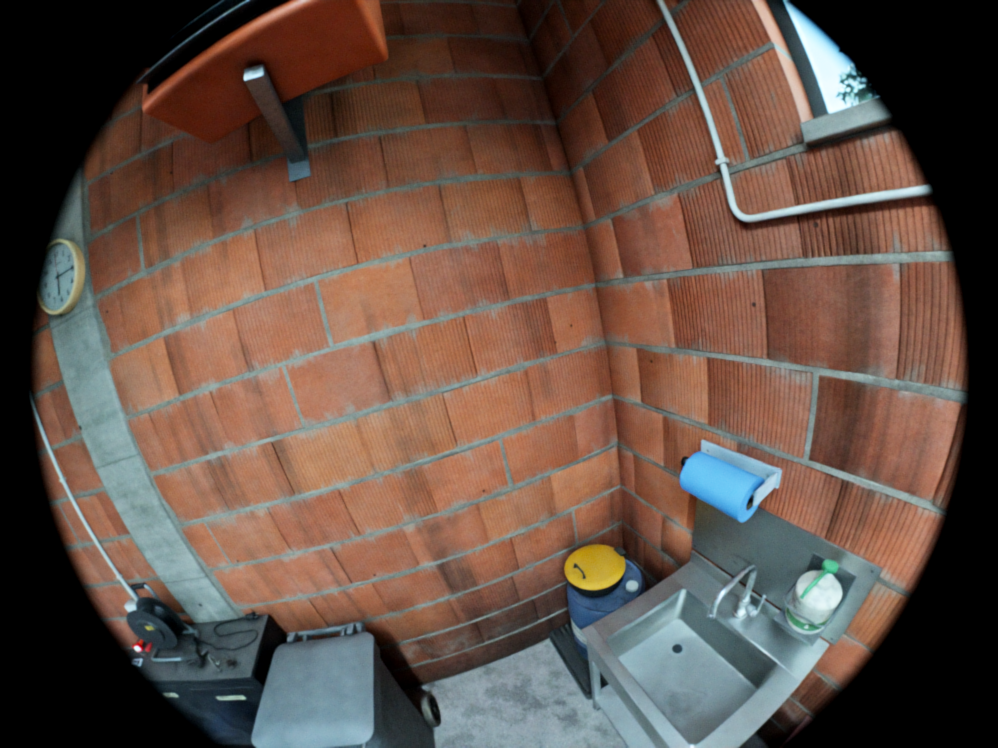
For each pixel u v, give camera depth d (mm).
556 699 1192
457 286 1123
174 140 669
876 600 362
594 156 1019
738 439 798
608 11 624
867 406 420
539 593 1484
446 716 1167
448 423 1191
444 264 1096
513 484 1319
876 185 295
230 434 932
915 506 310
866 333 401
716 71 478
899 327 333
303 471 1040
